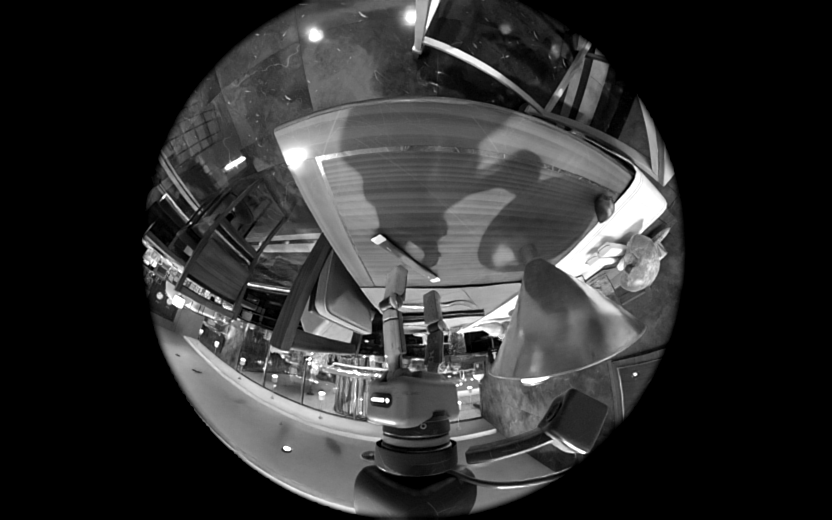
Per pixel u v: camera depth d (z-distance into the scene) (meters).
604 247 0.130
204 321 2.091
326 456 0.686
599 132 0.177
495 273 0.205
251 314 2.173
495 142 0.073
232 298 0.533
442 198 0.108
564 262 0.186
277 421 0.976
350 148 0.077
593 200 0.092
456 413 0.062
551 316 0.078
